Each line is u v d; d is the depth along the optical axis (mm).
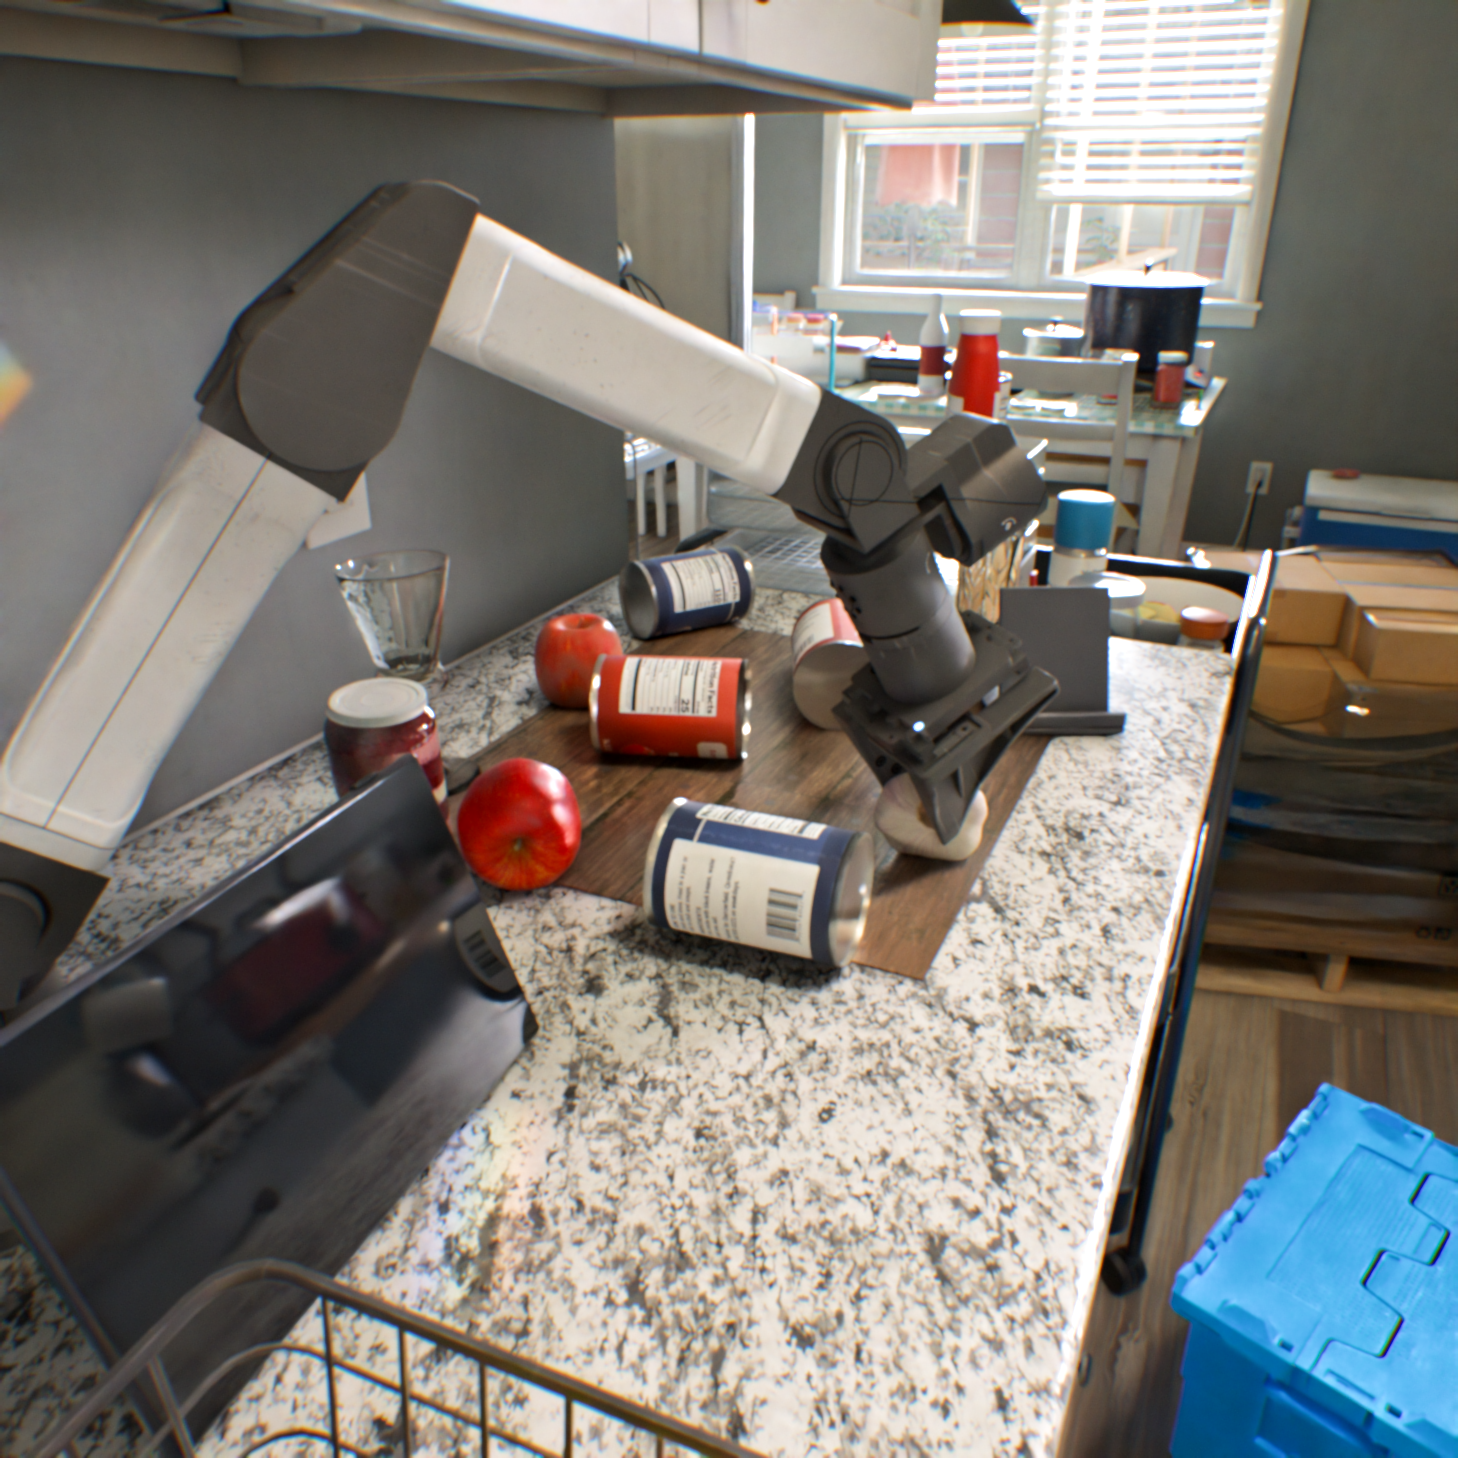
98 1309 382
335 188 858
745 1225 501
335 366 462
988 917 712
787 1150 540
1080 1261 485
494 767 728
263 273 814
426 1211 507
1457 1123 1838
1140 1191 1483
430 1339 341
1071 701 960
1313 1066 1956
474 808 703
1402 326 3976
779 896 631
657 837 659
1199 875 1292
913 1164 532
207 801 845
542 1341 451
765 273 4817
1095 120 4144
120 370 729
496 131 1007
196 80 740
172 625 495
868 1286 473
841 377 3736
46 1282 475
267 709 891
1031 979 656
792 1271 480
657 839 658
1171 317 3464
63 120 668
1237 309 4146
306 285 448
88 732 498
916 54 962
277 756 904
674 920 663
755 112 1078
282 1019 464
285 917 475
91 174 689
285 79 749
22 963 508
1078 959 673
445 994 546
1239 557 2486
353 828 515
